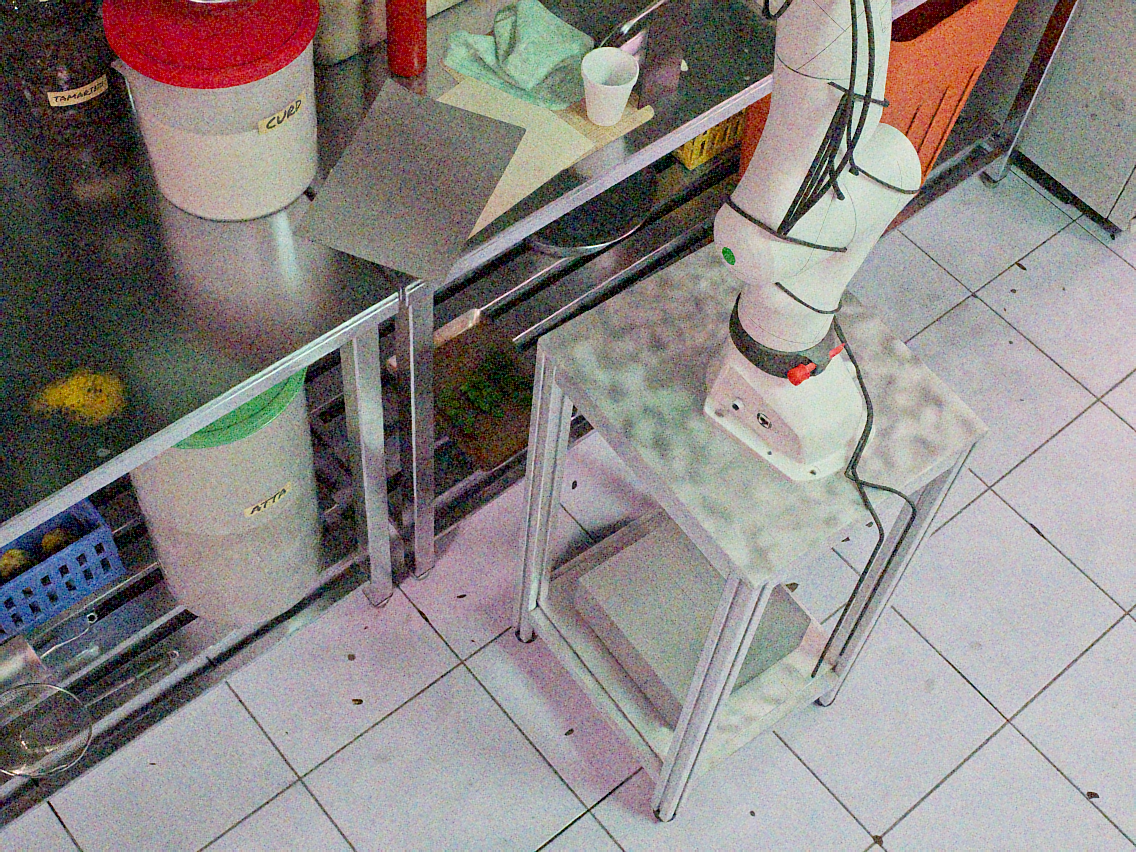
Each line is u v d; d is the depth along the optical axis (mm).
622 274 2885
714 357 1874
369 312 1875
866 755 2520
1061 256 3167
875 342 1930
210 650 2402
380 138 2031
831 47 1402
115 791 2397
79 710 2321
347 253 1919
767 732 2404
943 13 2793
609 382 1866
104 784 2402
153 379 1793
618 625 2343
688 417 1845
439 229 1950
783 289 1667
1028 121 3089
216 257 1901
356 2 2037
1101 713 2592
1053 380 2984
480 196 1986
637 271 3063
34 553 2450
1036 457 2879
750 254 1533
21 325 1823
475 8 2188
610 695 2390
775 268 1537
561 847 2398
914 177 1605
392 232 1943
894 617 2667
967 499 2815
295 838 2376
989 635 2661
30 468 1714
